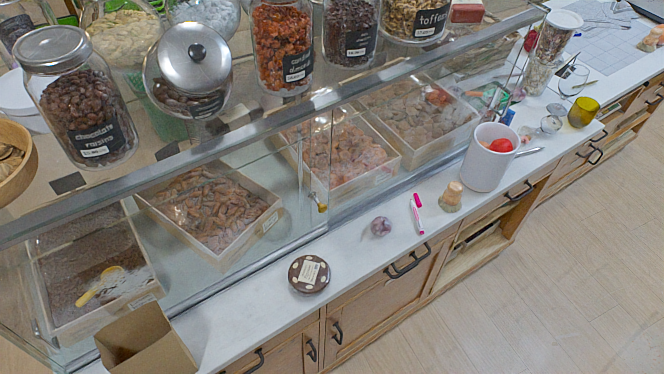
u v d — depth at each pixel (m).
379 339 1.836
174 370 0.867
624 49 1.789
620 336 1.875
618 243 2.178
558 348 1.835
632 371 1.784
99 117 0.625
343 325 1.412
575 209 2.306
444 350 1.815
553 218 2.264
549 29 1.416
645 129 2.722
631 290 2.016
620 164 2.524
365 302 1.384
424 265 1.490
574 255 2.126
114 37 0.811
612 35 1.854
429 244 1.344
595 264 2.097
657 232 2.227
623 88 1.624
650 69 1.706
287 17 0.740
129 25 0.832
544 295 1.986
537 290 2.001
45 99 0.617
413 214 1.219
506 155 1.152
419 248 1.314
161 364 0.817
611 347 1.844
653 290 2.019
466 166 1.253
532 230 2.212
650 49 1.770
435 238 1.339
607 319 1.923
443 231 1.338
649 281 2.048
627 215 2.291
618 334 1.881
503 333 1.868
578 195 2.367
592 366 1.792
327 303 1.175
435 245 1.384
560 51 1.433
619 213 2.297
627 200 2.355
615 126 2.070
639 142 2.646
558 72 1.658
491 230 1.962
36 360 1.741
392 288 1.453
